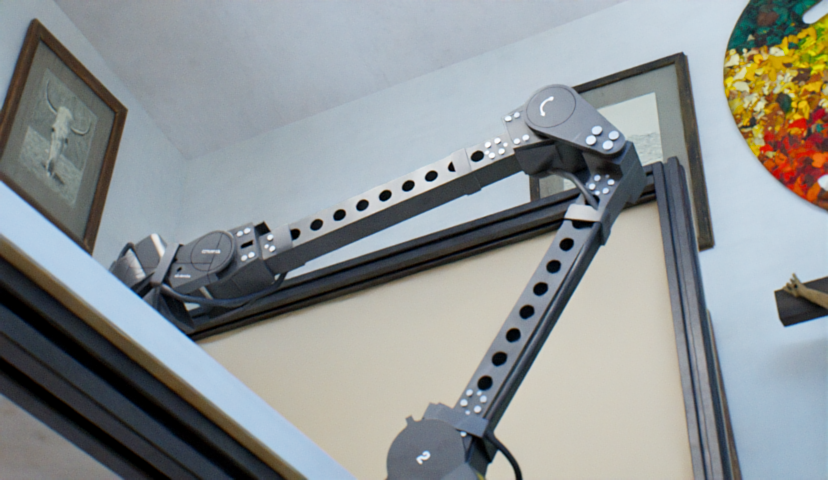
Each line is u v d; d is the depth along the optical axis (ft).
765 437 7.847
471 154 5.075
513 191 9.859
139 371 2.746
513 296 7.353
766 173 8.933
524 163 5.020
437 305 7.561
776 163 8.882
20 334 2.480
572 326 7.059
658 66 9.784
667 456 6.377
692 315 6.610
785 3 9.643
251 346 8.033
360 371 7.537
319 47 10.943
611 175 4.808
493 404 4.401
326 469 3.178
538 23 10.648
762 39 9.538
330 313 7.897
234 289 5.079
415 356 7.421
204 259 5.049
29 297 2.533
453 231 7.652
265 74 11.145
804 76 9.174
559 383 6.890
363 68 11.034
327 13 10.744
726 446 6.248
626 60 10.104
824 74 9.121
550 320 4.433
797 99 9.109
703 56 9.780
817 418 7.770
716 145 9.260
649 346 6.774
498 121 10.343
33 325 2.565
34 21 10.358
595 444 6.590
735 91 9.377
